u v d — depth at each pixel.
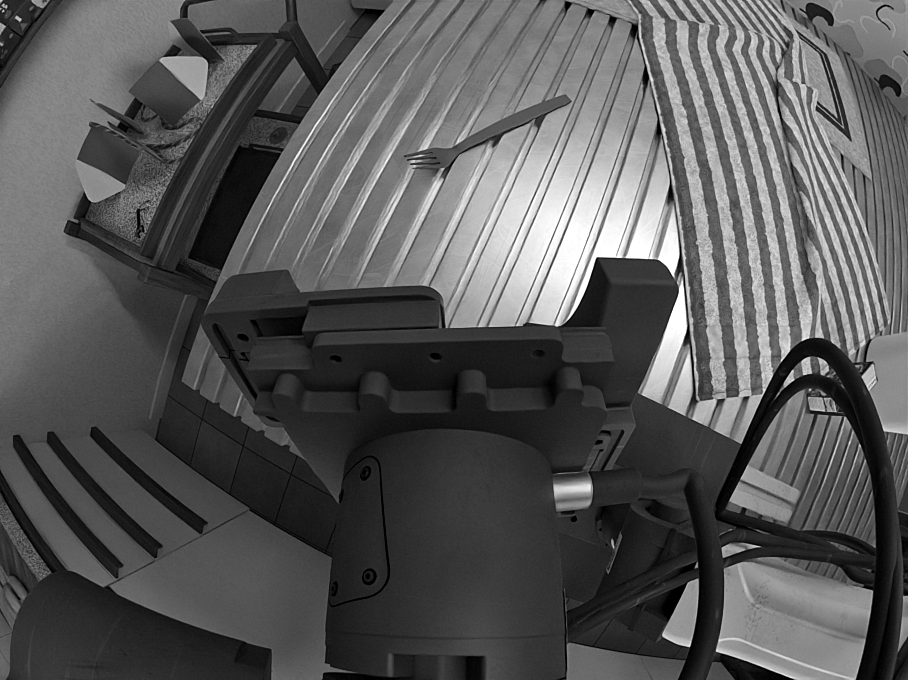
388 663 0.058
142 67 0.616
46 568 0.379
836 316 0.347
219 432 1.270
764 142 0.365
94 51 0.440
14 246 0.485
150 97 0.510
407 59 0.410
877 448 0.053
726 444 0.317
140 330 1.068
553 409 0.085
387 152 0.412
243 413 0.403
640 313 0.096
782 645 0.103
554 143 0.391
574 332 0.088
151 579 0.603
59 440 0.740
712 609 0.067
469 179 0.396
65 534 0.517
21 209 0.468
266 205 0.413
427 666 0.063
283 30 0.580
